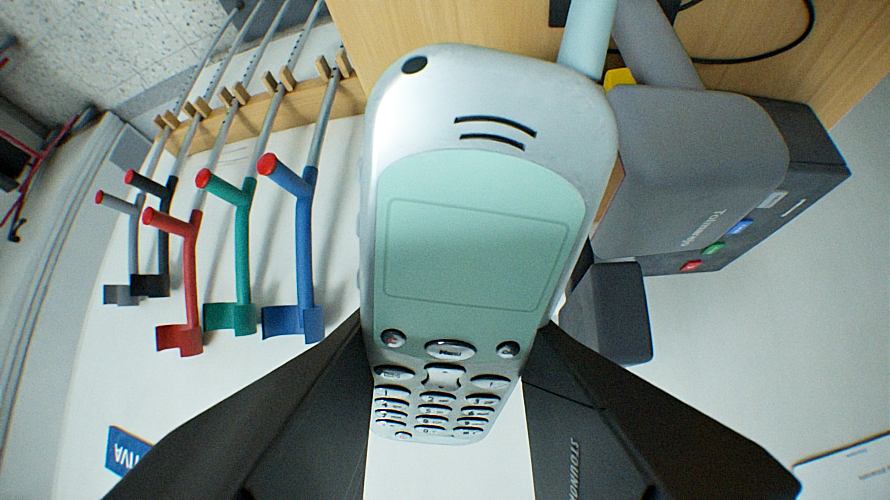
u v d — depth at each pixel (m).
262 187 0.651
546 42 0.225
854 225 0.401
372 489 0.389
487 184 0.058
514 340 0.080
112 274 0.648
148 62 0.999
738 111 0.085
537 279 0.069
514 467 0.379
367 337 0.081
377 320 0.077
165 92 1.175
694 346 0.398
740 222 0.266
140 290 0.526
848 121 0.500
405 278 0.069
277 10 0.914
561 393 0.061
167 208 0.562
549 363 0.069
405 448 0.410
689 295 0.430
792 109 0.210
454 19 0.211
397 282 0.070
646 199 0.088
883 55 0.140
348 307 0.509
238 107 0.627
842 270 0.377
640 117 0.088
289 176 0.431
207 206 0.664
